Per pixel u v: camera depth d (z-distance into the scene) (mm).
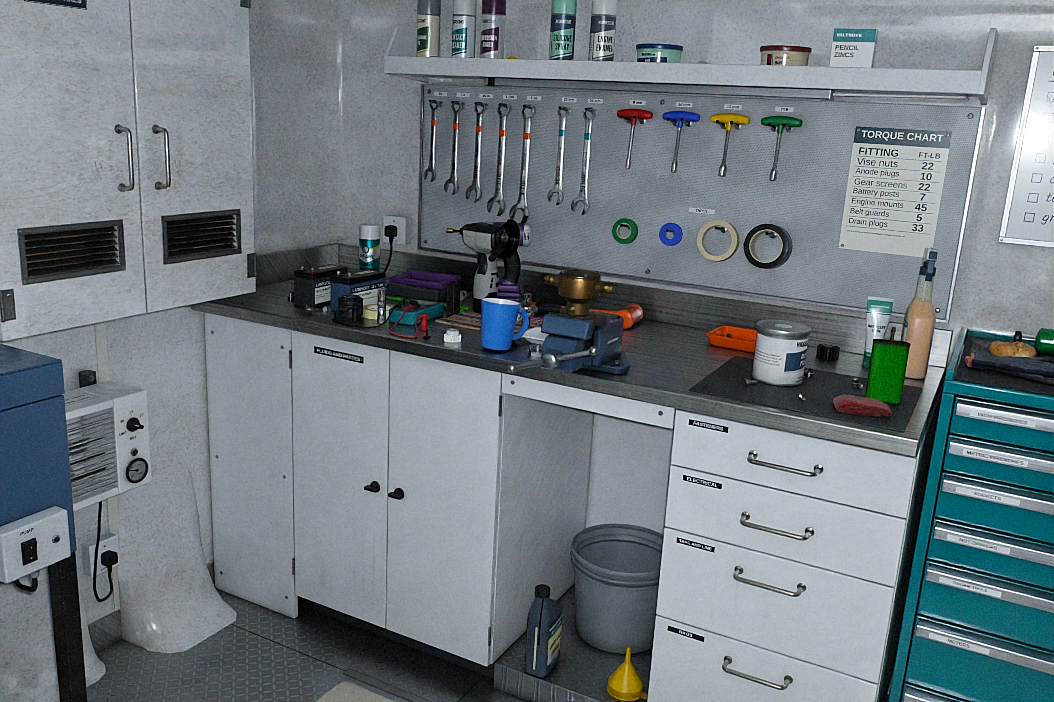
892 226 2152
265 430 2503
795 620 1875
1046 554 1699
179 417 2515
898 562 1751
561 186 2495
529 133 2515
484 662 2295
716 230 2373
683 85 2168
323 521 2466
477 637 2289
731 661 1961
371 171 2864
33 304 1770
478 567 2243
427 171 2690
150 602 2447
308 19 2699
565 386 2023
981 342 2063
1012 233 2046
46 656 2232
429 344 2126
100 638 2398
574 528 2655
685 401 1845
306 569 2535
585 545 2533
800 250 2265
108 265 2063
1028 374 1767
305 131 2766
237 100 2137
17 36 1657
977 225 2084
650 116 2358
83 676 1718
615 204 2475
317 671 2367
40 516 1556
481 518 2208
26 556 1524
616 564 2582
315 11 2719
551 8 2345
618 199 2468
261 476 2547
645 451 2586
